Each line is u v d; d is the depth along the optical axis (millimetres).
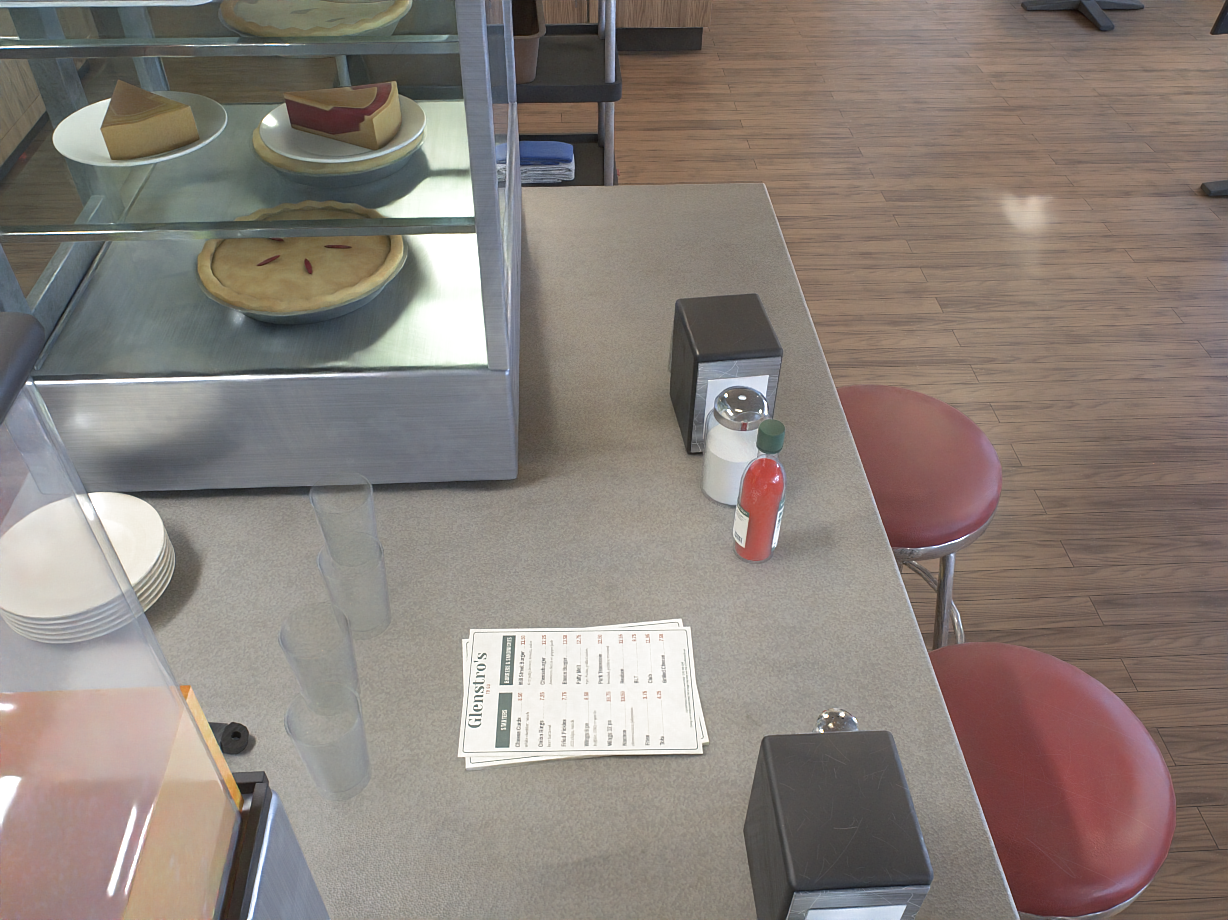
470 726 919
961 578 2268
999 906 810
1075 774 1197
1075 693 1282
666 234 1558
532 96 2800
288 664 973
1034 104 4098
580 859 835
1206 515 2419
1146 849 1143
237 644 990
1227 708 2027
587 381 1294
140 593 984
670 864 833
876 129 3918
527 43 2765
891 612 1026
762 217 1598
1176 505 2442
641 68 4325
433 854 837
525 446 1203
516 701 939
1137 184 3615
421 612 1021
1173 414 2690
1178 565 2303
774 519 1034
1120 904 1138
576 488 1152
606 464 1181
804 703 947
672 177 3620
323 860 833
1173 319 3008
